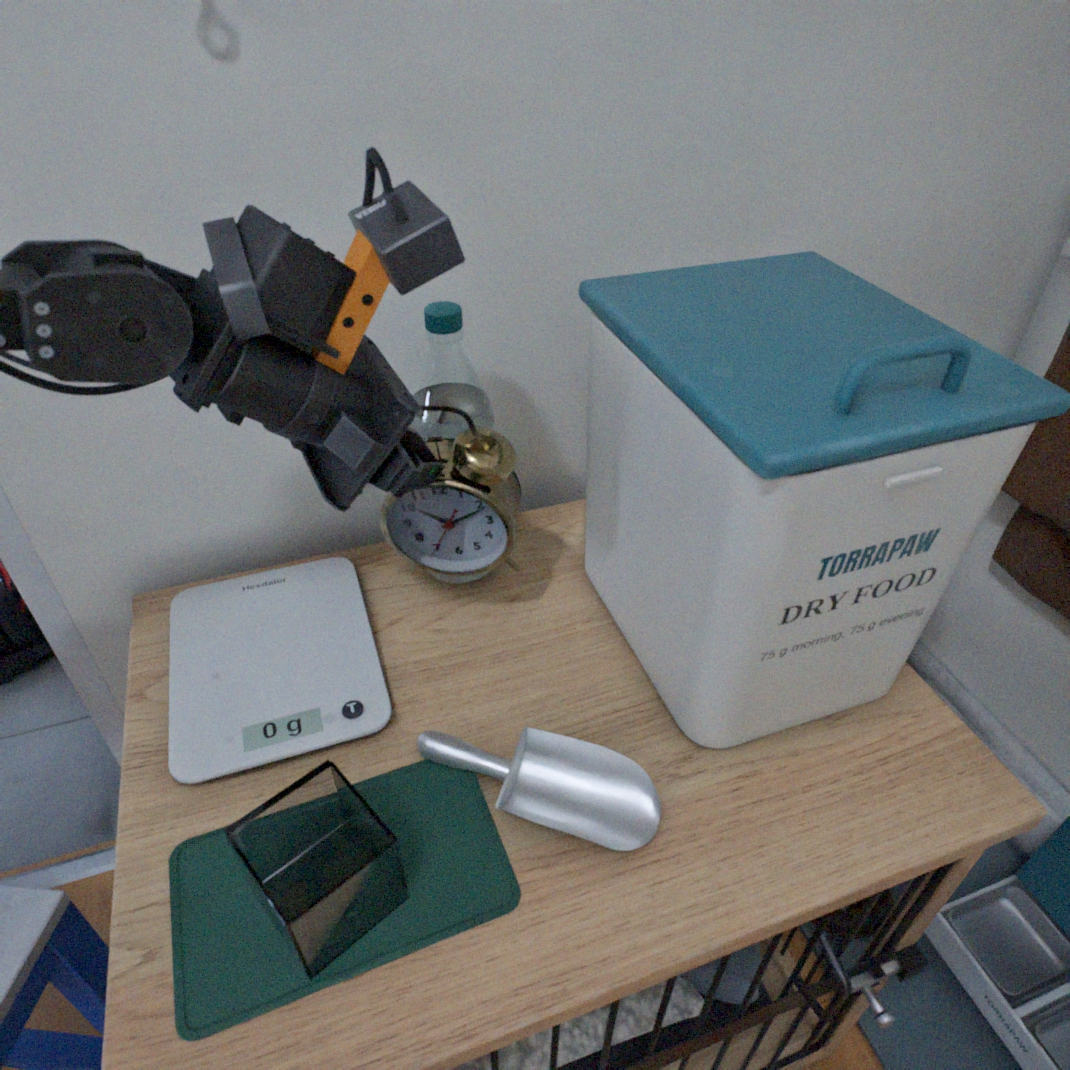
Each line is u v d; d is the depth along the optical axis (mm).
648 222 720
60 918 611
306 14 535
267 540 786
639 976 485
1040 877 1025
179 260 601
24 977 572
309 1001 471
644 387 538
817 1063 945
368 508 806
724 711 577
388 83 578
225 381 454
